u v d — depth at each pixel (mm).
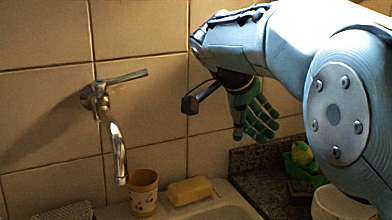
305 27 274
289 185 820
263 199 853
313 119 235
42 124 709
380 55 183
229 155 927
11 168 715
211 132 886
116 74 735
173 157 866
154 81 775
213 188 885
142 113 790
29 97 681
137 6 704
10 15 621
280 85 923
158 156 847
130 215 797
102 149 782
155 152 840
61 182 770
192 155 887
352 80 196
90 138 761
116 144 569
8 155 704
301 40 268
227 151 928
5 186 723
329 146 220
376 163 185
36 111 696
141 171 809
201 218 828
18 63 653
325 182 893
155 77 773
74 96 716
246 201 845
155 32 737
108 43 706
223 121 889
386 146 178
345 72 201
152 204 781
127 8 697
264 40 330
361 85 189
